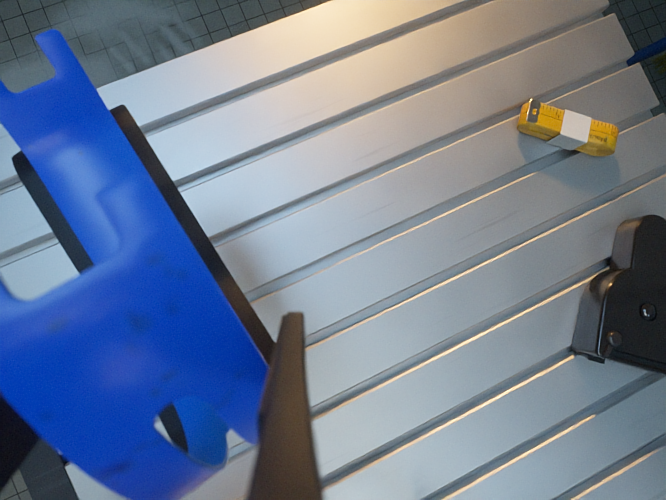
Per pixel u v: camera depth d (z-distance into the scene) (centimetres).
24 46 106.5
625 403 37.8
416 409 35.9
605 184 39.5
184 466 8.8
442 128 38.3
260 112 36.7
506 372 37.0
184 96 36.1
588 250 38.7
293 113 37.0
